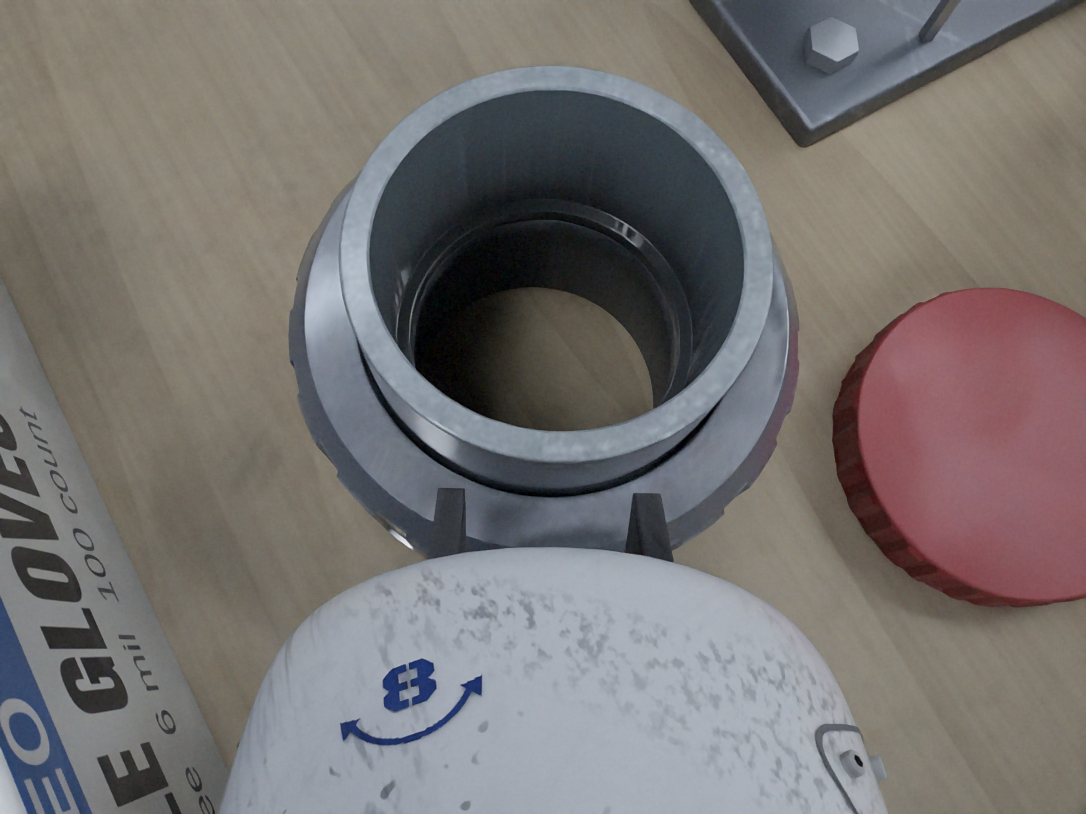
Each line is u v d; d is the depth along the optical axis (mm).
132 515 210
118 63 245
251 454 215
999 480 205
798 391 226
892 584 213
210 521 210
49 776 125
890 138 249
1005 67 257
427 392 131
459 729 76
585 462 130
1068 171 248
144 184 235
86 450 214
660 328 203
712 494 154
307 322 160
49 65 244
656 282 184
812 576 212
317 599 206
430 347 225
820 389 226
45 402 206
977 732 204
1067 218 244
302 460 215
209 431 217
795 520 216
